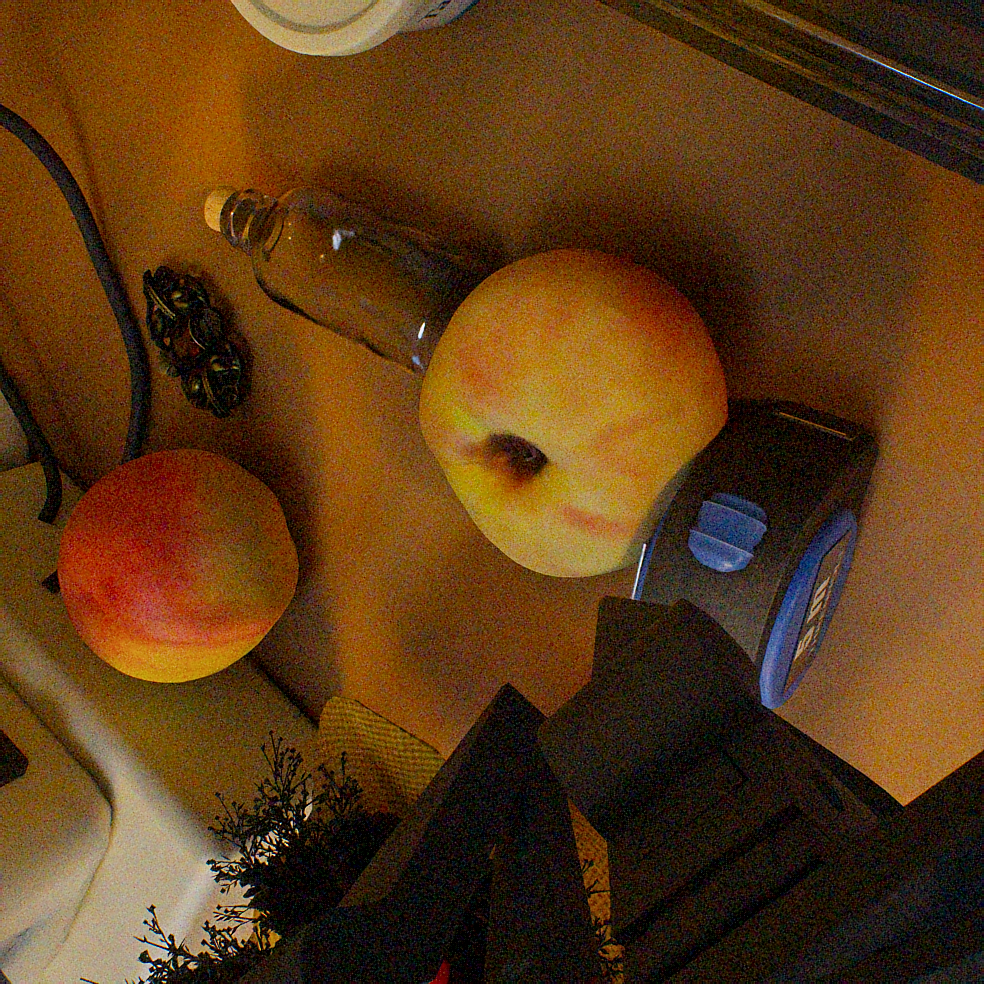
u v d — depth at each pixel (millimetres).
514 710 185
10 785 395
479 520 303
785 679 291
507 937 162
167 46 410
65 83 442
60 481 479
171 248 436
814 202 303
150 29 412
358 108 373
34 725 418
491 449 296
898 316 299
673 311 290
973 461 299
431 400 300
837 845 94
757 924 88
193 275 433
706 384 292
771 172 307
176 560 382
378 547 419
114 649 401
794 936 84
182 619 384
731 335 325
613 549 293
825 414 314
